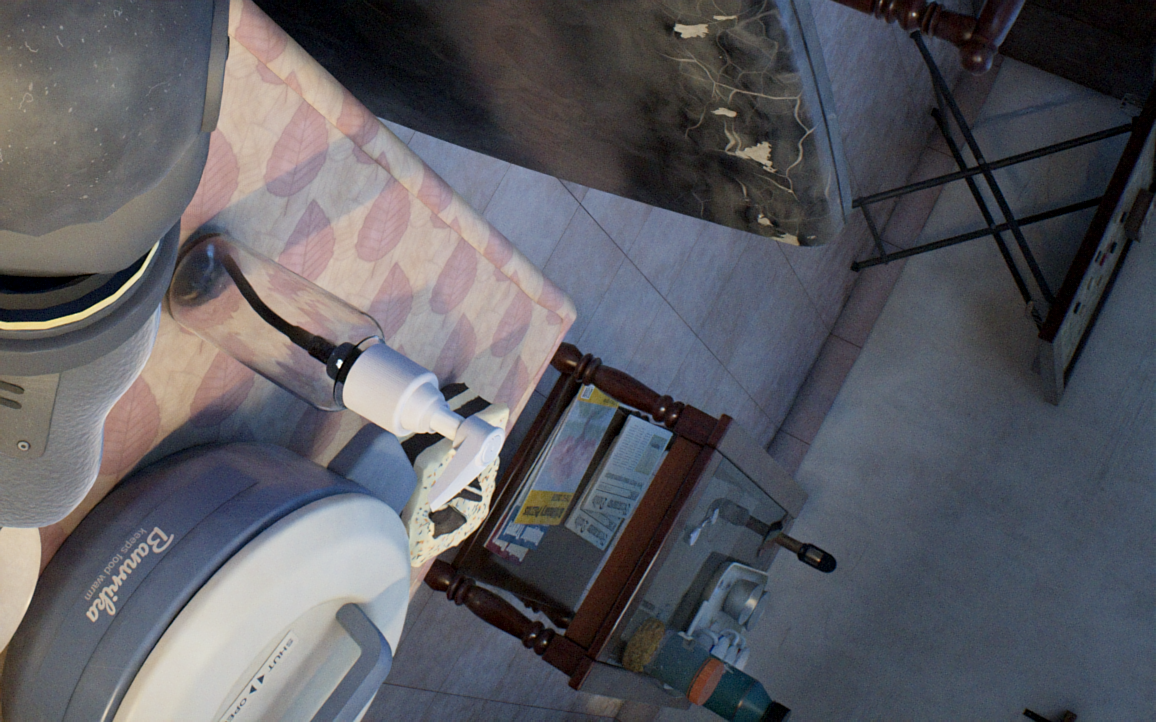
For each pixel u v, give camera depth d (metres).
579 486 2.832
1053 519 3.911
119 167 0.263
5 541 0.561
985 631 3.875
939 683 3.874
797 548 2.855
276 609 0.620
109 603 0.610
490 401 0.918
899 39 3.887
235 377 0.704
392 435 0.703
